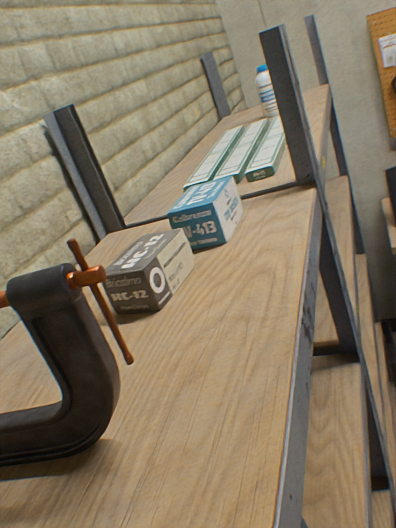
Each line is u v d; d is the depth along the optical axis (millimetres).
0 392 548
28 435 408
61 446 408
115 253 865
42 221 842
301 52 2375
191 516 312
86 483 371
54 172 900
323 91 1722
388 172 2127
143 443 389
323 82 1870
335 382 931
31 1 924
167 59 1570
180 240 650
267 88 1563
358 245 2156
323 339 1063
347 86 2396
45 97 916
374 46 2232
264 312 505
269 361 428
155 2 1564
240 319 509
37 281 328
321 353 1048
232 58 2459
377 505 1082
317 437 827
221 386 420
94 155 954
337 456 778
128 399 450
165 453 371
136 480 356
